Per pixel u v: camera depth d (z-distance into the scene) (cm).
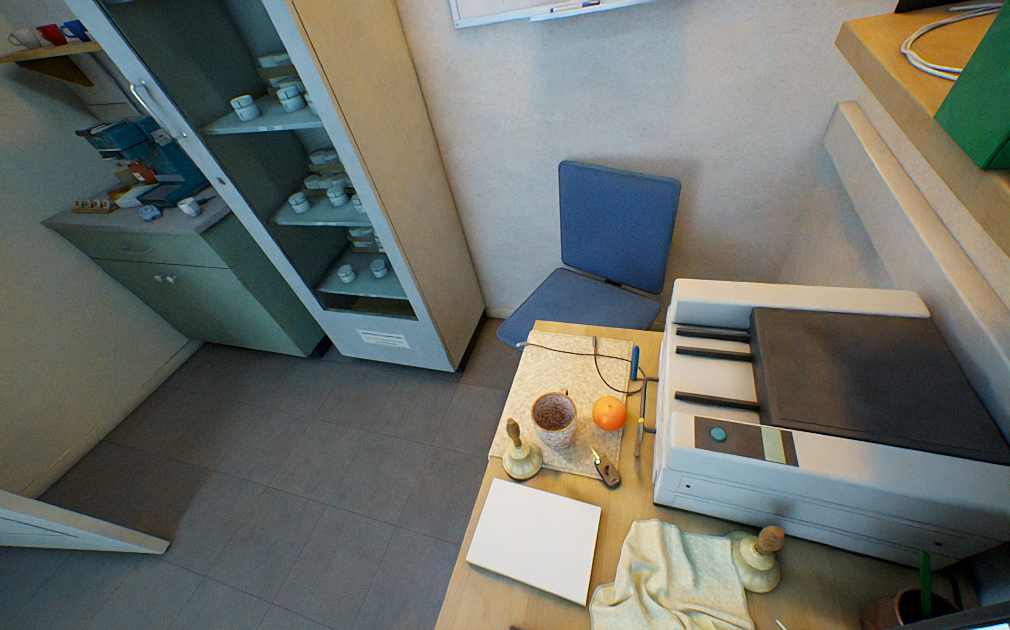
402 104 127.4
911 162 81.5
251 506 165.0
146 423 208.0
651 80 116.2
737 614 58.7
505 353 198.1
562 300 151.0
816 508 54.9
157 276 183.5
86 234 178.0
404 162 131.4
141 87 115.1
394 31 120.6
